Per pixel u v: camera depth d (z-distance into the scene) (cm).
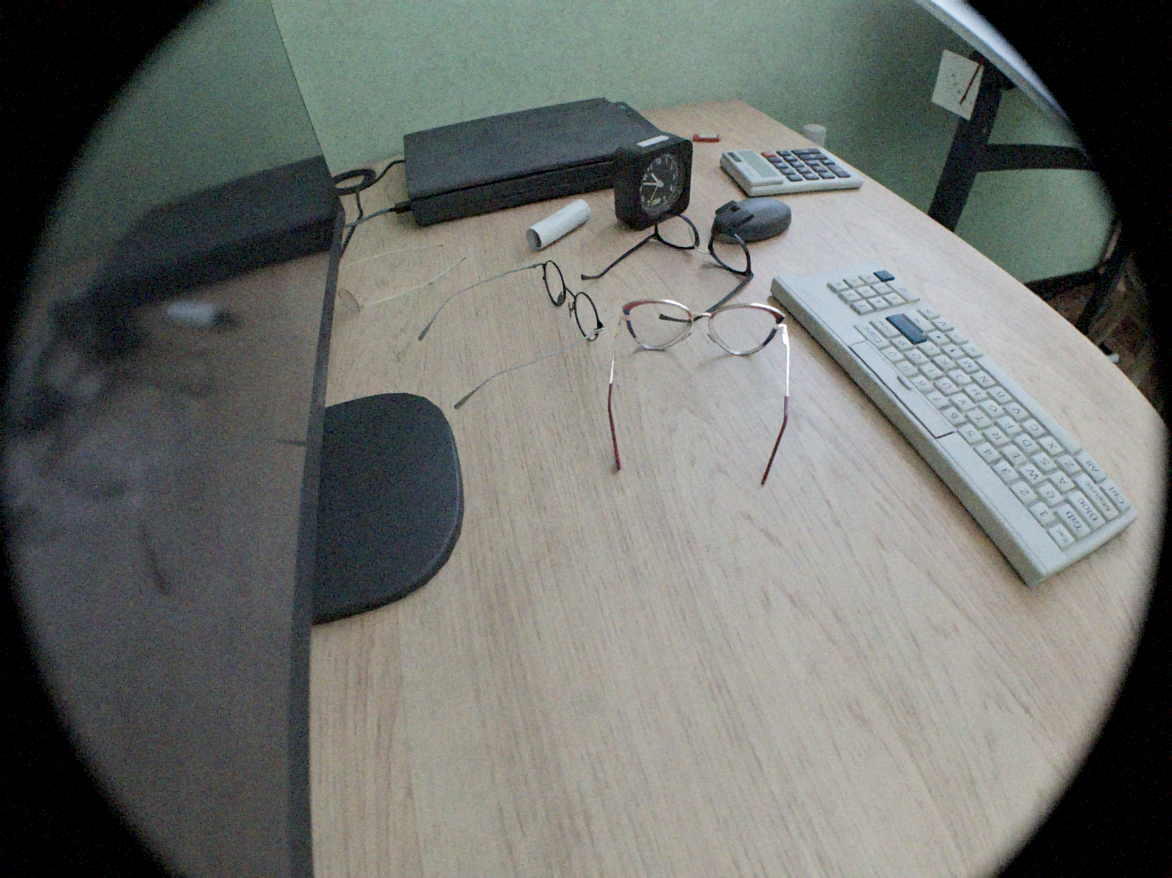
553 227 58.9
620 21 80.7
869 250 55.5
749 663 28.9
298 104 37.8
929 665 27.7
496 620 31.8
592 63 84.8
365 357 49.7
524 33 78.7
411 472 37.8
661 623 30.9
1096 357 42.5
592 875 23.0
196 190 19.4
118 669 10.5
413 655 30.7
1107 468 34.7
